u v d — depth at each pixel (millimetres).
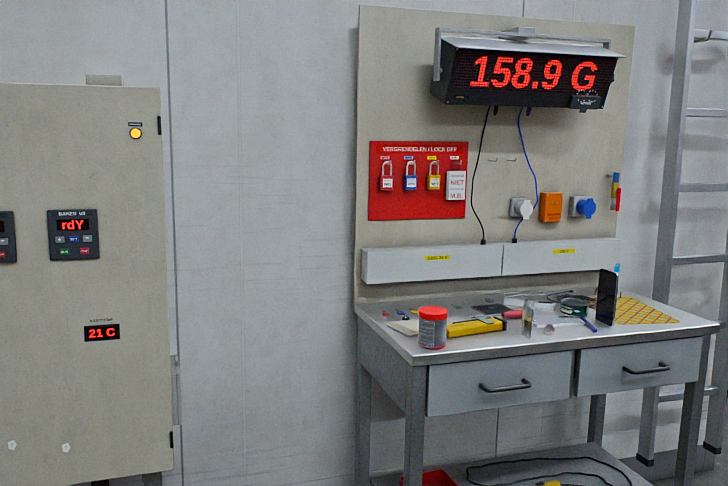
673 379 1914
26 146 1466
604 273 1894
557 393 1789
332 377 2173
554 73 1932
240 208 1973
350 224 2094
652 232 2484
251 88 1919
